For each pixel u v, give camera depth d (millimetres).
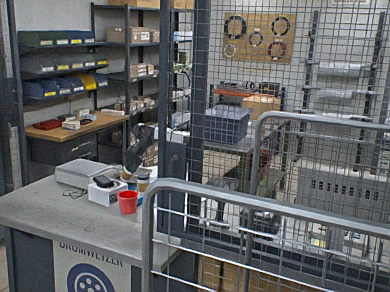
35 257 2447
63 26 4191
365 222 689
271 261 1741
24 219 2110
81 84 4170
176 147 1817
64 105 4372
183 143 1810
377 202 1744
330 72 5761
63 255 2341
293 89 6194
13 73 3491
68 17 4233
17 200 2315
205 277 2022
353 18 5642
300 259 1732
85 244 1923
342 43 5770
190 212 1901
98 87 4371
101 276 2254
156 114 6103
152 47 5722
